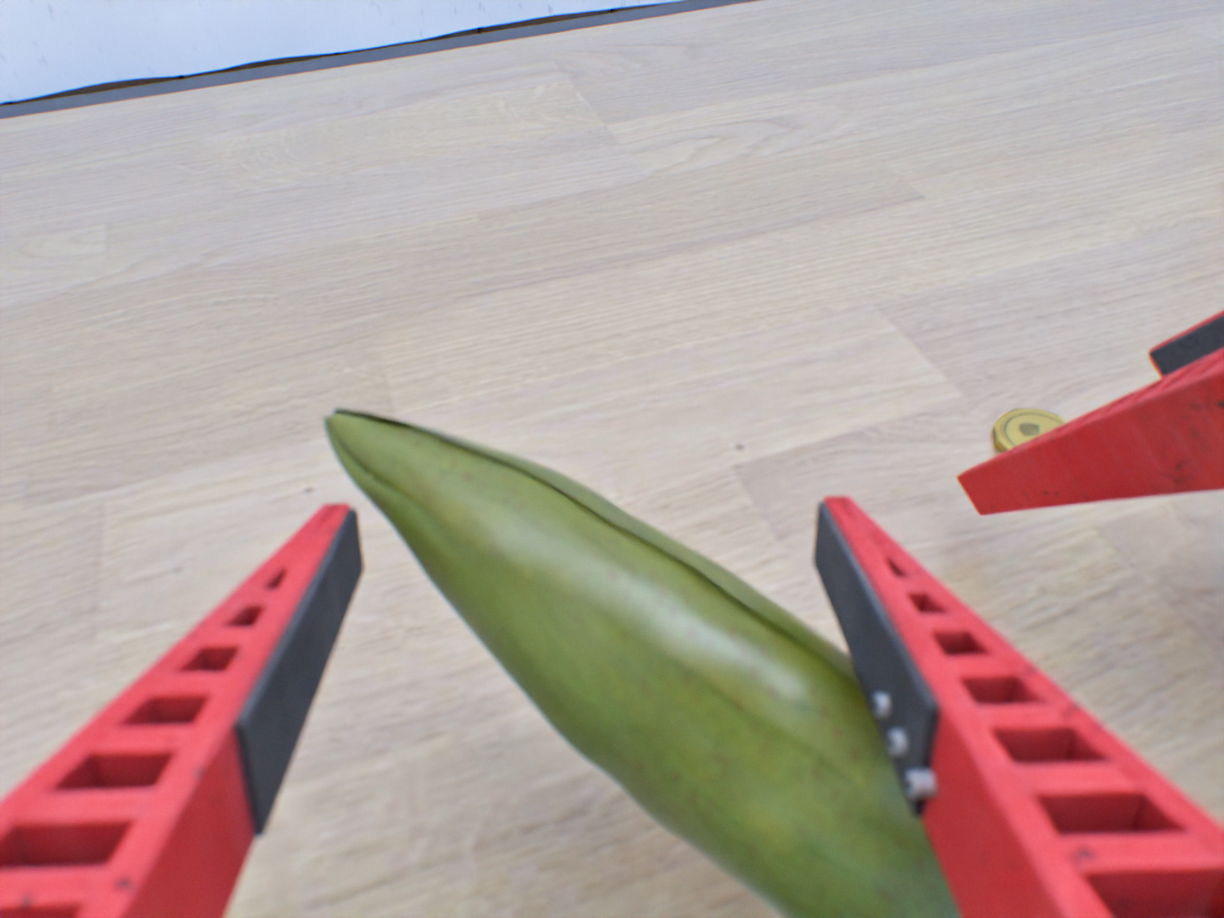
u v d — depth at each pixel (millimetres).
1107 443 185
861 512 142
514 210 383
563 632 131
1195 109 430
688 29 522
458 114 451
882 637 116
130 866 78
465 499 139
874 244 356
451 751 209
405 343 319
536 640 133
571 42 514
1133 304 323
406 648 229
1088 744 94
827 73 473
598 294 337
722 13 539
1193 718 210
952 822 97
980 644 110
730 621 132
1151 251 346
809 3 546
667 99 456
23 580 249
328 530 136
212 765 91
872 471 268
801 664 130
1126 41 490
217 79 493
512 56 502
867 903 123
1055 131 419
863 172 397
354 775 206
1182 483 172
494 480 140
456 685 221
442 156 419
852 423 283
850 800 123
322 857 193
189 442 286
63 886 76
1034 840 81
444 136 434
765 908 183
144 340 325
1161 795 86
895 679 111
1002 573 241
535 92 467
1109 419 181
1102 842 81
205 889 89
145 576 248
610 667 130
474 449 144
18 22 461
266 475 275
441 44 519
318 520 139
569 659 131
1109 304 323
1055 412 284
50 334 329
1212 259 341
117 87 615
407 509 141
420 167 412
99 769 92
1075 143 410
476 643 230
